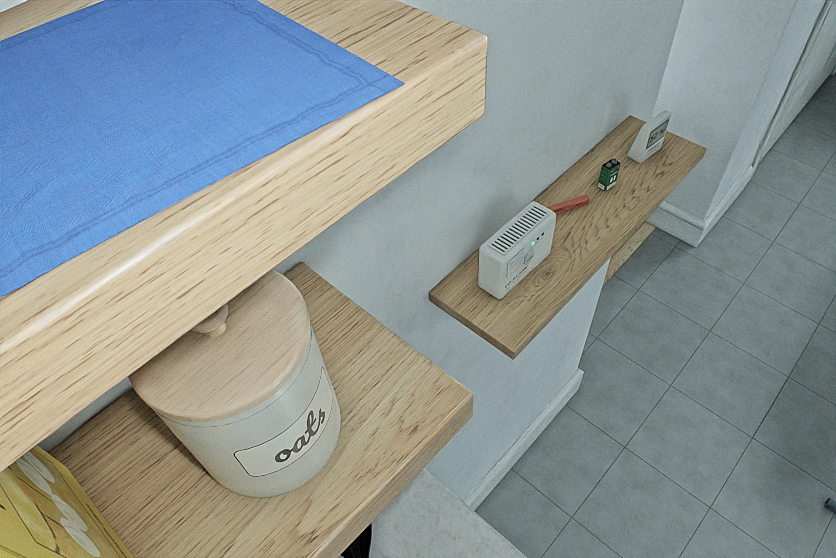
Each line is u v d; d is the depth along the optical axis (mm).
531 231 756
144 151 195
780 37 1693
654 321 2161
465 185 733
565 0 682
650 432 1886
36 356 155
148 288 172
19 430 163
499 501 1775
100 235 170
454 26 238
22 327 150
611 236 853
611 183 909
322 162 200
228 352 336
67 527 310
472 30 235
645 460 1827
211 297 194
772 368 2004
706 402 1940
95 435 458
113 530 409
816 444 1819
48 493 331
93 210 177
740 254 2343
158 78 225
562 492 1780
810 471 1765
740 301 2195
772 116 2291
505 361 1251
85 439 456
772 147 2759
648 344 2099
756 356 2039
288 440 370
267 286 369
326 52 229
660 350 2080
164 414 321
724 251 2358
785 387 1955
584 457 1847
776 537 1650
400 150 229
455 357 1017
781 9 1644
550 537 1698
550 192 920
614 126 1015
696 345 2084
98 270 162
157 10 264
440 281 821
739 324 2129
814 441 1826
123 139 200
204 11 260
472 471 1552
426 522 610
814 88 2901
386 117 213
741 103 1903
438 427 448
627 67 924
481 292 801
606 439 1880
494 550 588
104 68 233
